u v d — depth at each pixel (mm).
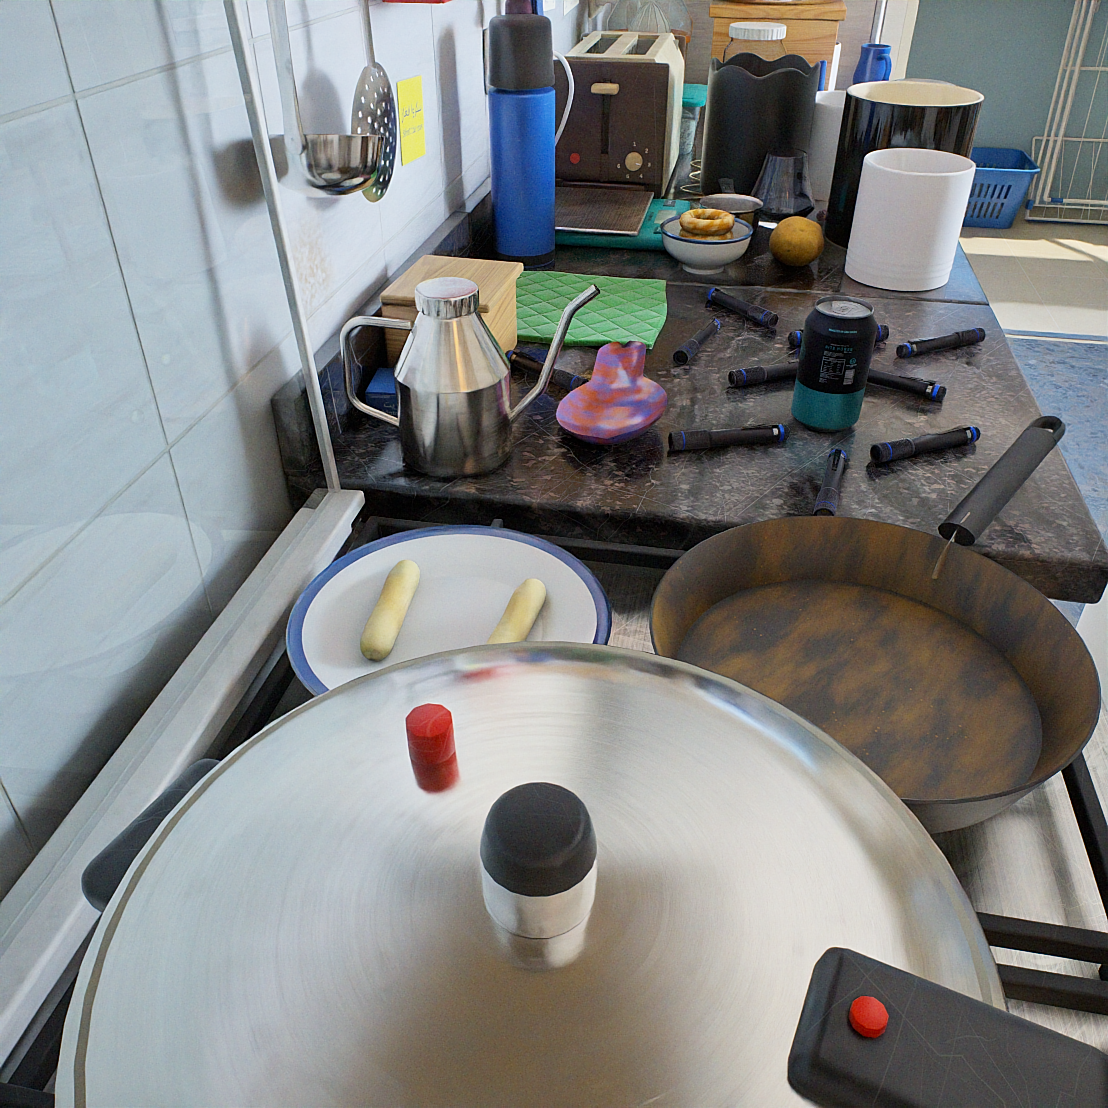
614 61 1280
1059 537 690
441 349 707
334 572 631
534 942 224
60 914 434
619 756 274
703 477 758
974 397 874
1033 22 4152
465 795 261
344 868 243
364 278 880
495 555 656
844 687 564
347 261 838
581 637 583
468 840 248
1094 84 4238
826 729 536
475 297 707
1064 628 550
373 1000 214
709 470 767
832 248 1222
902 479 756
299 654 564
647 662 322
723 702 299
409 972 219
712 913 232
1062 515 713
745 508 721
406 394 727
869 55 1972
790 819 258
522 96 1046
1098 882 483
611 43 1481
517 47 1020
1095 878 487
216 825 260
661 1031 208
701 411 851
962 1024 205
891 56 2740
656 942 225
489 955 221
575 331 984
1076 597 685
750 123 1287
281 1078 202
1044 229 4257
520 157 1082
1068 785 534
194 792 279
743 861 245
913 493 739
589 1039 207
